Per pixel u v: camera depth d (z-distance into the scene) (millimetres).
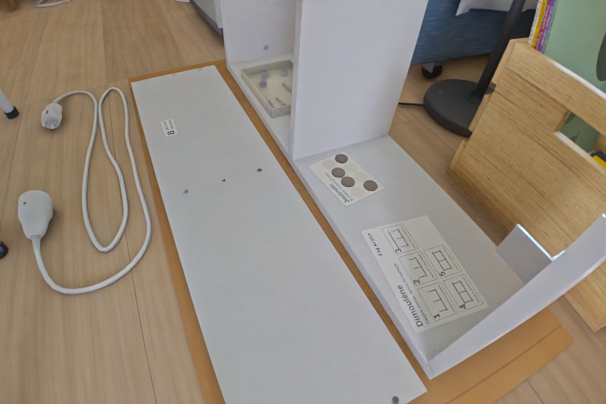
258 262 423
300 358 346
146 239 460
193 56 841
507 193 460
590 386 327
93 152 591
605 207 333
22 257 442
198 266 418
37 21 1057
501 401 329
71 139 616
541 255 187
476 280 408
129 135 623
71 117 664
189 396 336
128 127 634
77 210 501
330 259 427
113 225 483
